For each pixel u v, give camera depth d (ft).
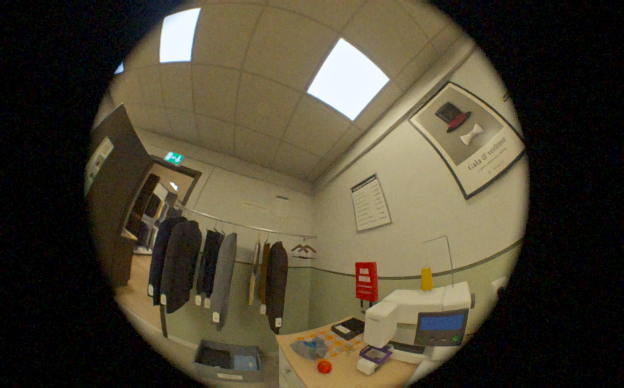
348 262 2.745
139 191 4.245
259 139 4.154
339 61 1.887
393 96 2.373
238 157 4.999
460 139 0.917
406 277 1.334
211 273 1.795
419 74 1.496
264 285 2.215
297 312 2.986
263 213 4.493
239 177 4.688
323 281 3.267
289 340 0.987
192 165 3.719
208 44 1.023
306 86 2.540
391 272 1.647
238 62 1.781
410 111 2.002
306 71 2.187
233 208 3.976
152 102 1.542
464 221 0.769
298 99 2.876
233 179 4.503
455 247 0.783
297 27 1.169
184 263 1.636
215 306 1.202
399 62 1.472
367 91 2.458
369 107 2.863
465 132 0.793
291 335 1.141
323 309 2.648
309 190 6.289
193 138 3.770
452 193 1.071
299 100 2.903
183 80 1.610
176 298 0.919
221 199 3.877
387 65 1.670
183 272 1.518
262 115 3.305
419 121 1.787
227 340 1.283
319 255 4.015
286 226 4.695
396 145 2.404
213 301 1.248
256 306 2.581
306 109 3.149
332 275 3.046
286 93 2.722
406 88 2.025
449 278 0.643
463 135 0.845
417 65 1.304
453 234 0.892
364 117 3.181
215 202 3.702
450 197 1.096
